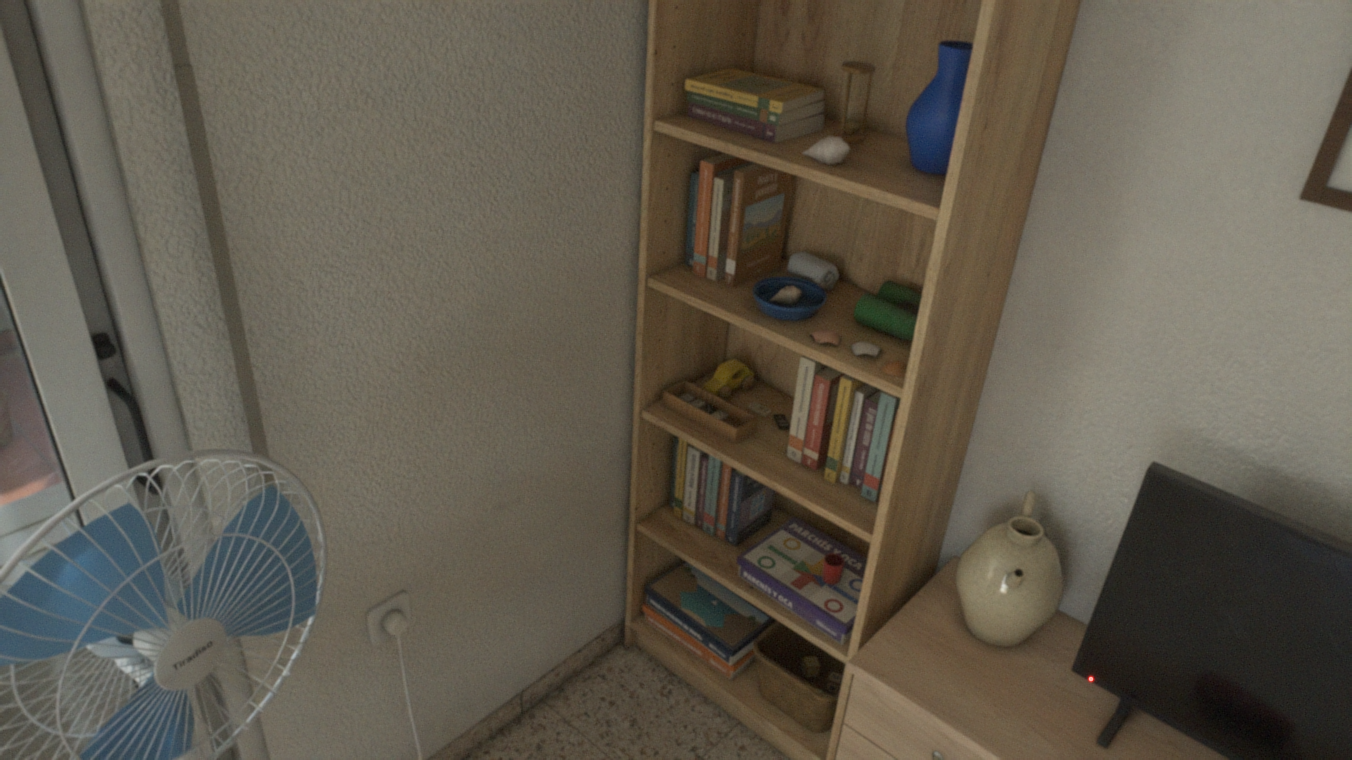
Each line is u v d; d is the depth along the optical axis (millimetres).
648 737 2108
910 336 1633
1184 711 1496
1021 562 1617
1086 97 1454
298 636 1559
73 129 1046
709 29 1691
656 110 1668
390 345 1474
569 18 1493
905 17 1586
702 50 1699
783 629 2140
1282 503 1468
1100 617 1540
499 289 1602
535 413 1792
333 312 1374
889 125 1676
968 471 1841
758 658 2046
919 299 1697
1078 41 1433
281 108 1201
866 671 1652
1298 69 1260
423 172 1398
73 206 1108
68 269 1102
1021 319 1655
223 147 1165
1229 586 1377
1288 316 1371
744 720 2147
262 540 1018
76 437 1183
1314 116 1266
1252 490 1491
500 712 2072
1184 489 1372
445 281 1508
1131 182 1453
